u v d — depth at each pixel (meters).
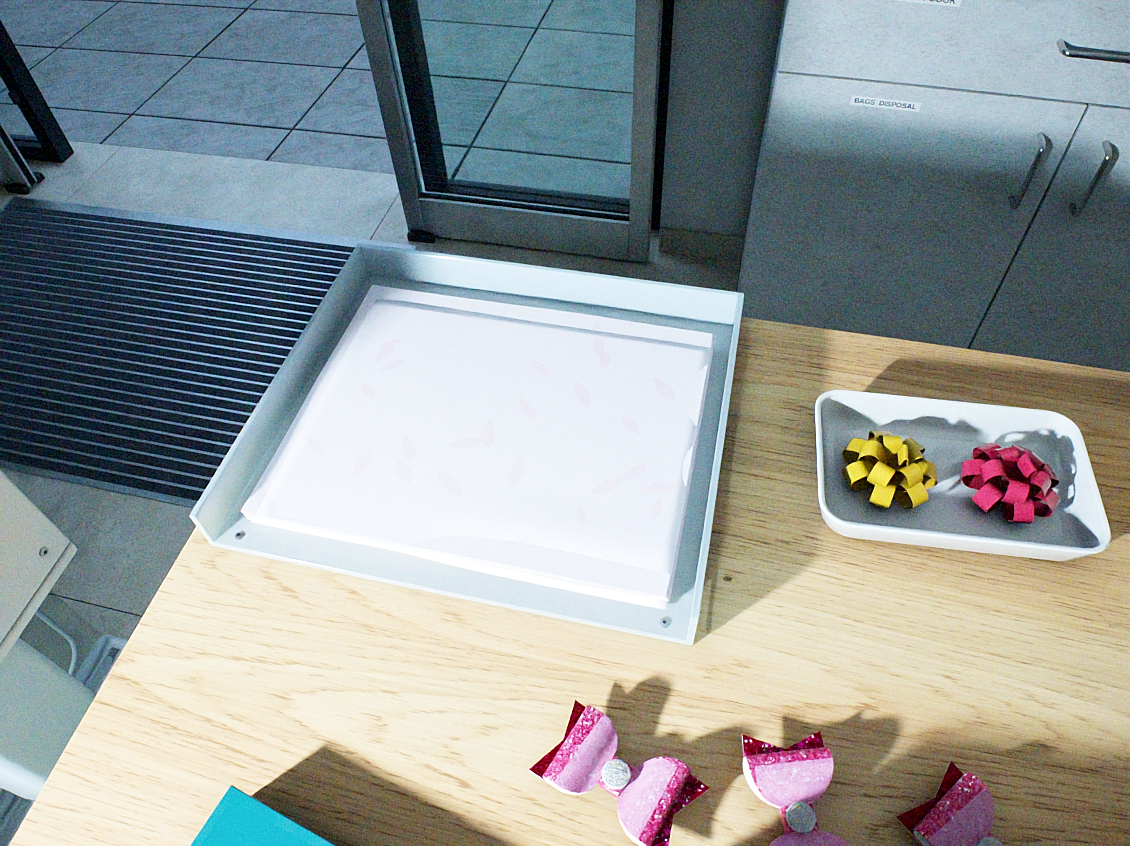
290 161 2.420
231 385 1.830
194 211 2.272
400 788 0.448
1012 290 1.477
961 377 0.633
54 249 2.175
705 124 1.795
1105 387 0.623
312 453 0.580
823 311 1.622
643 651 0.497
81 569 1.537
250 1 3.179
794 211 1.456
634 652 0.496
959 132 1.270
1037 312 1.501
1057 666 0.482
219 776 0.454
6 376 1.870
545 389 0.613
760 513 0.558
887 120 1.283
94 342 1.934
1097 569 0.522
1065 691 0.472
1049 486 0.532
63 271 2.113
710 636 0.502
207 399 1.805
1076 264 1.403
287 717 0.476
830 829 0.429
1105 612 0.503
